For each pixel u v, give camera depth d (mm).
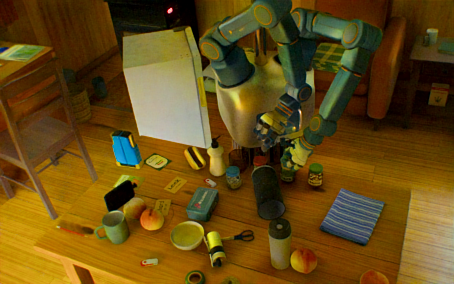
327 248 1519
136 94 2645
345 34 1402
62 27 4066
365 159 3018
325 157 3072
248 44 4266
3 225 2800
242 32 1451
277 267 1460
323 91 3218
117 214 1630
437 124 3268
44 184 3097
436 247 2379
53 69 2504
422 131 3216
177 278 1472
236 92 1664
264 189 1643
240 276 1457
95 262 1556
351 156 3057
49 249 1623
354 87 1414
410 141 3134
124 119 3701
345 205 1660
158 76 2606
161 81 2628
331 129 1466
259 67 1750
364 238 1520
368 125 3333
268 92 1661
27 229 2753
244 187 1805
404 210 1629
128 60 2618
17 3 3584
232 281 1374
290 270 1459
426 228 2490
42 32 3866
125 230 1599
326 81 3116
